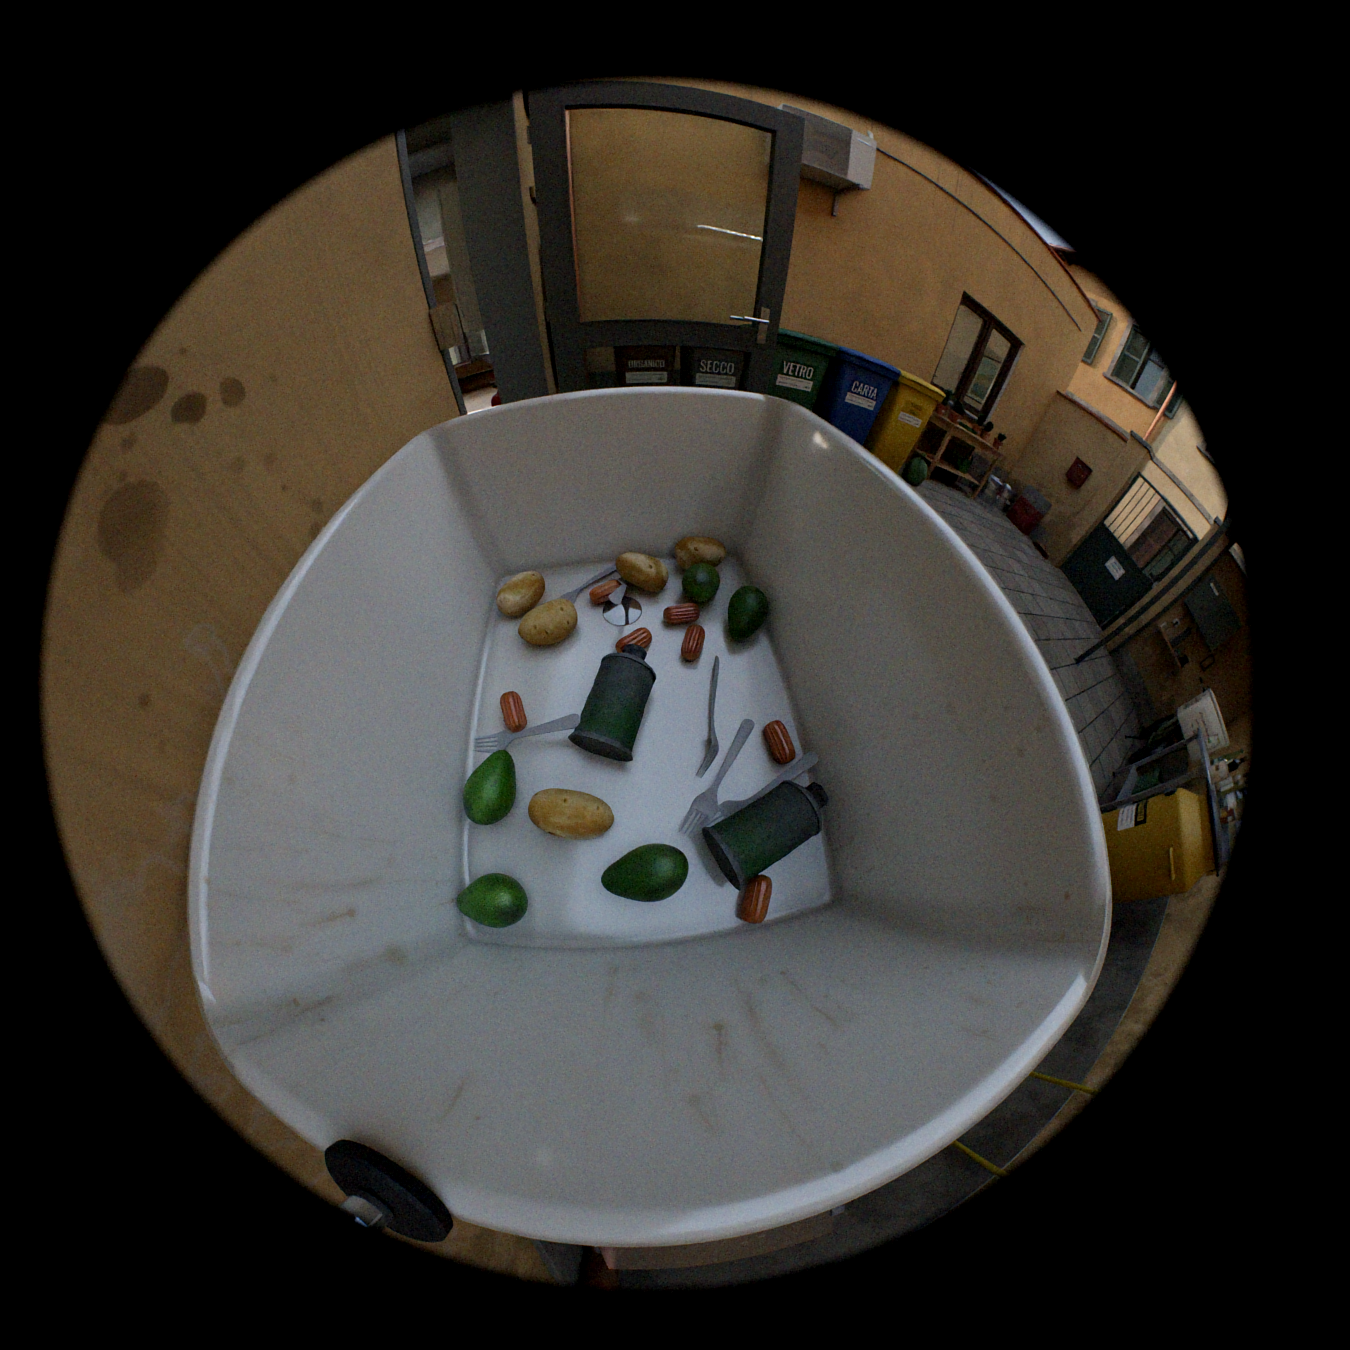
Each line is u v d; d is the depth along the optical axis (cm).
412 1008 10.5
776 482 35.1
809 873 28.6
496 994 14.9
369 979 11.4
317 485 15.6
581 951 24.2
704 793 33.0
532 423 29.4
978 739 13.3
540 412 28.4
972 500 236.7
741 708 38.3
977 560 13.0
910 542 17.5
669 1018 12.9
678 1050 9.7
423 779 26.0
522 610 43.6
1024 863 8.4
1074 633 133.7
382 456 23.5
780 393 157.9
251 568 10.8
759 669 41.0
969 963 8.0
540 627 39.0
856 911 22.1
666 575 44.6
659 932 26.4
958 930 11.3
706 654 42.1
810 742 34.3
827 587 29.1
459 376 453.2
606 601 46.7
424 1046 7.5
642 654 37.1
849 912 22.7
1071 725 7.3
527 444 31.7
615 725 30.6
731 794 33.4
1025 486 202.2
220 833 5.9
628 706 32.0
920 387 123.5
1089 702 97.8
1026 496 197.4
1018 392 113.8
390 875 18.3
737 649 42.5
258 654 10.3
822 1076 5.7
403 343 19.0
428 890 22.2
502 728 37.1
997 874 10.1
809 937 20.4
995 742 12.0
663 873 24.6
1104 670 113.6
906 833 19.0
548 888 28.4
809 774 33.9
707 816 31.6
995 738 12.0
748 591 40.3
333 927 11.1
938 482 241.7
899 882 18.6
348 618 18.4
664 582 44.7
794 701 37.8
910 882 17.4
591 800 28.9
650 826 31.8
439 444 28.2
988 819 11.8
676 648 42.6
